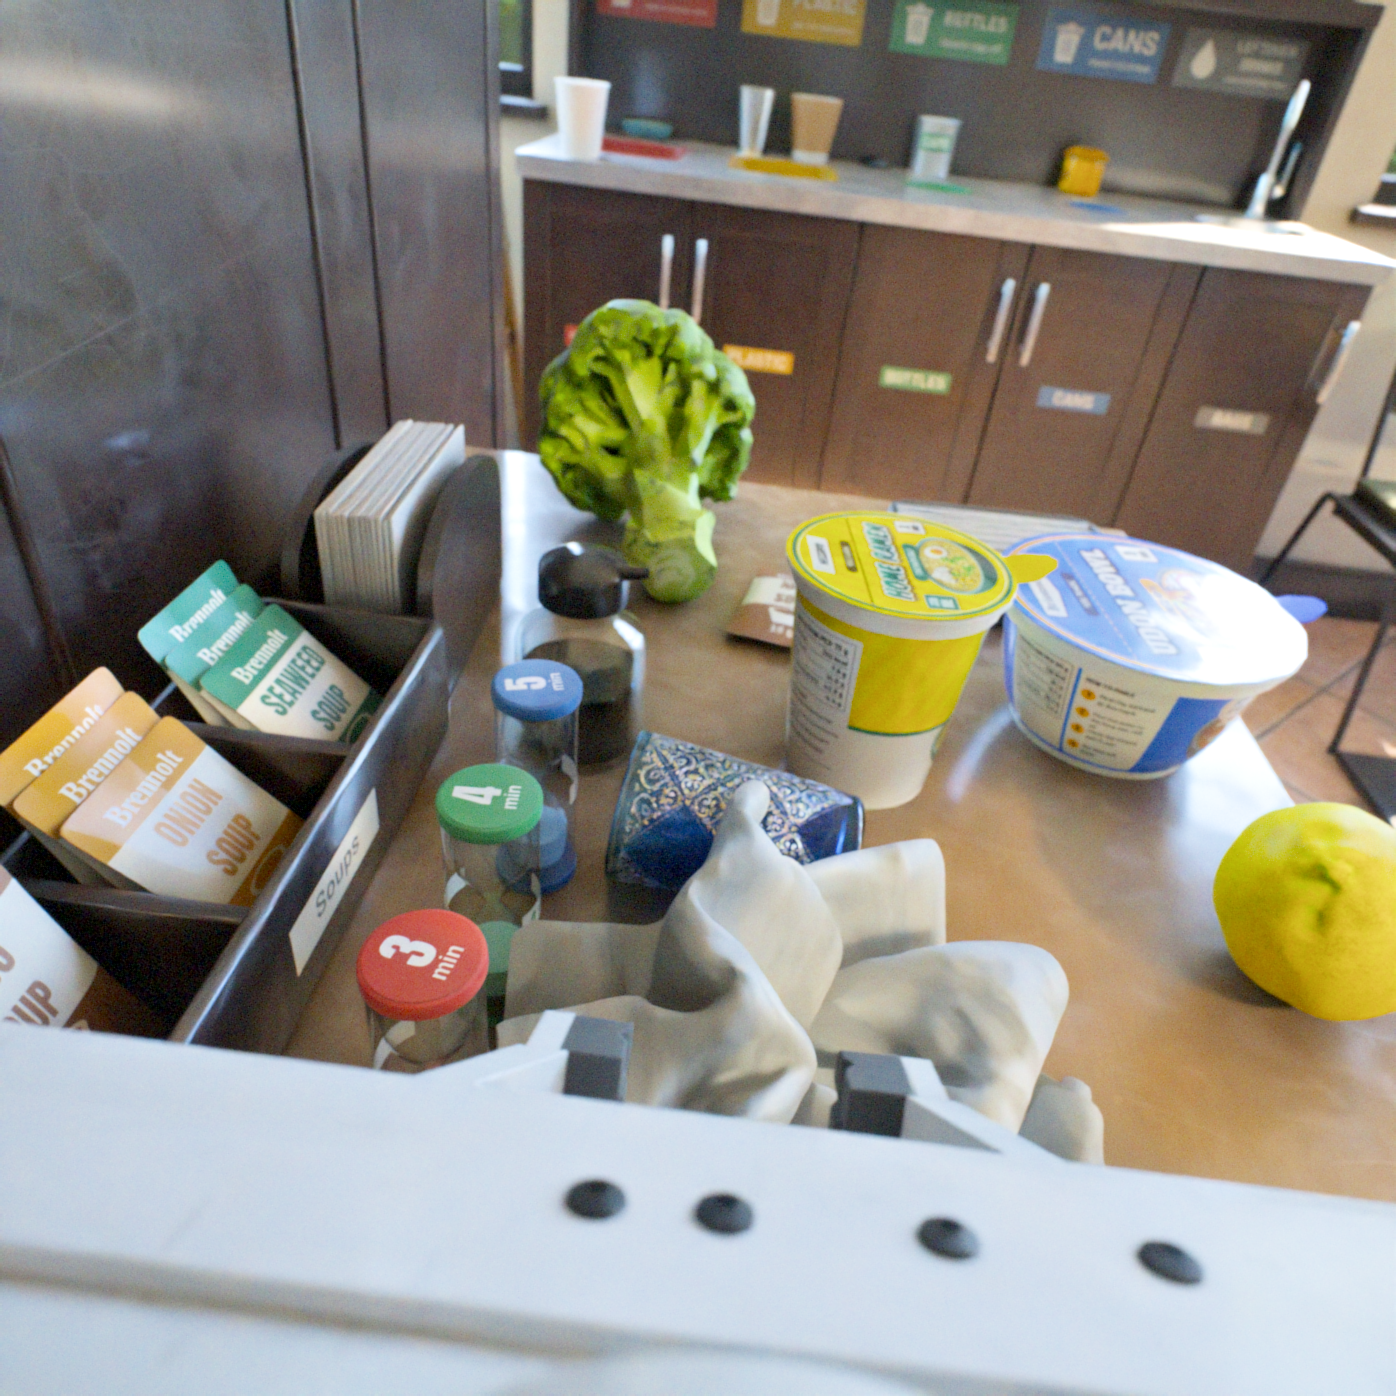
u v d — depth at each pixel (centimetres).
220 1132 9.5
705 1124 10.8
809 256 175.4
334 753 35.3
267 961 28.7
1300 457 241.3
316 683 39.6
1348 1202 10.9
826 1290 8.3
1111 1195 10.3
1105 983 36.9
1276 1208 10.4
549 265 179.7
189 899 29.1
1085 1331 8.1
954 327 180.1
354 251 56.3
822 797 36.4
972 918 39.0
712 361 58.0
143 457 39.3
